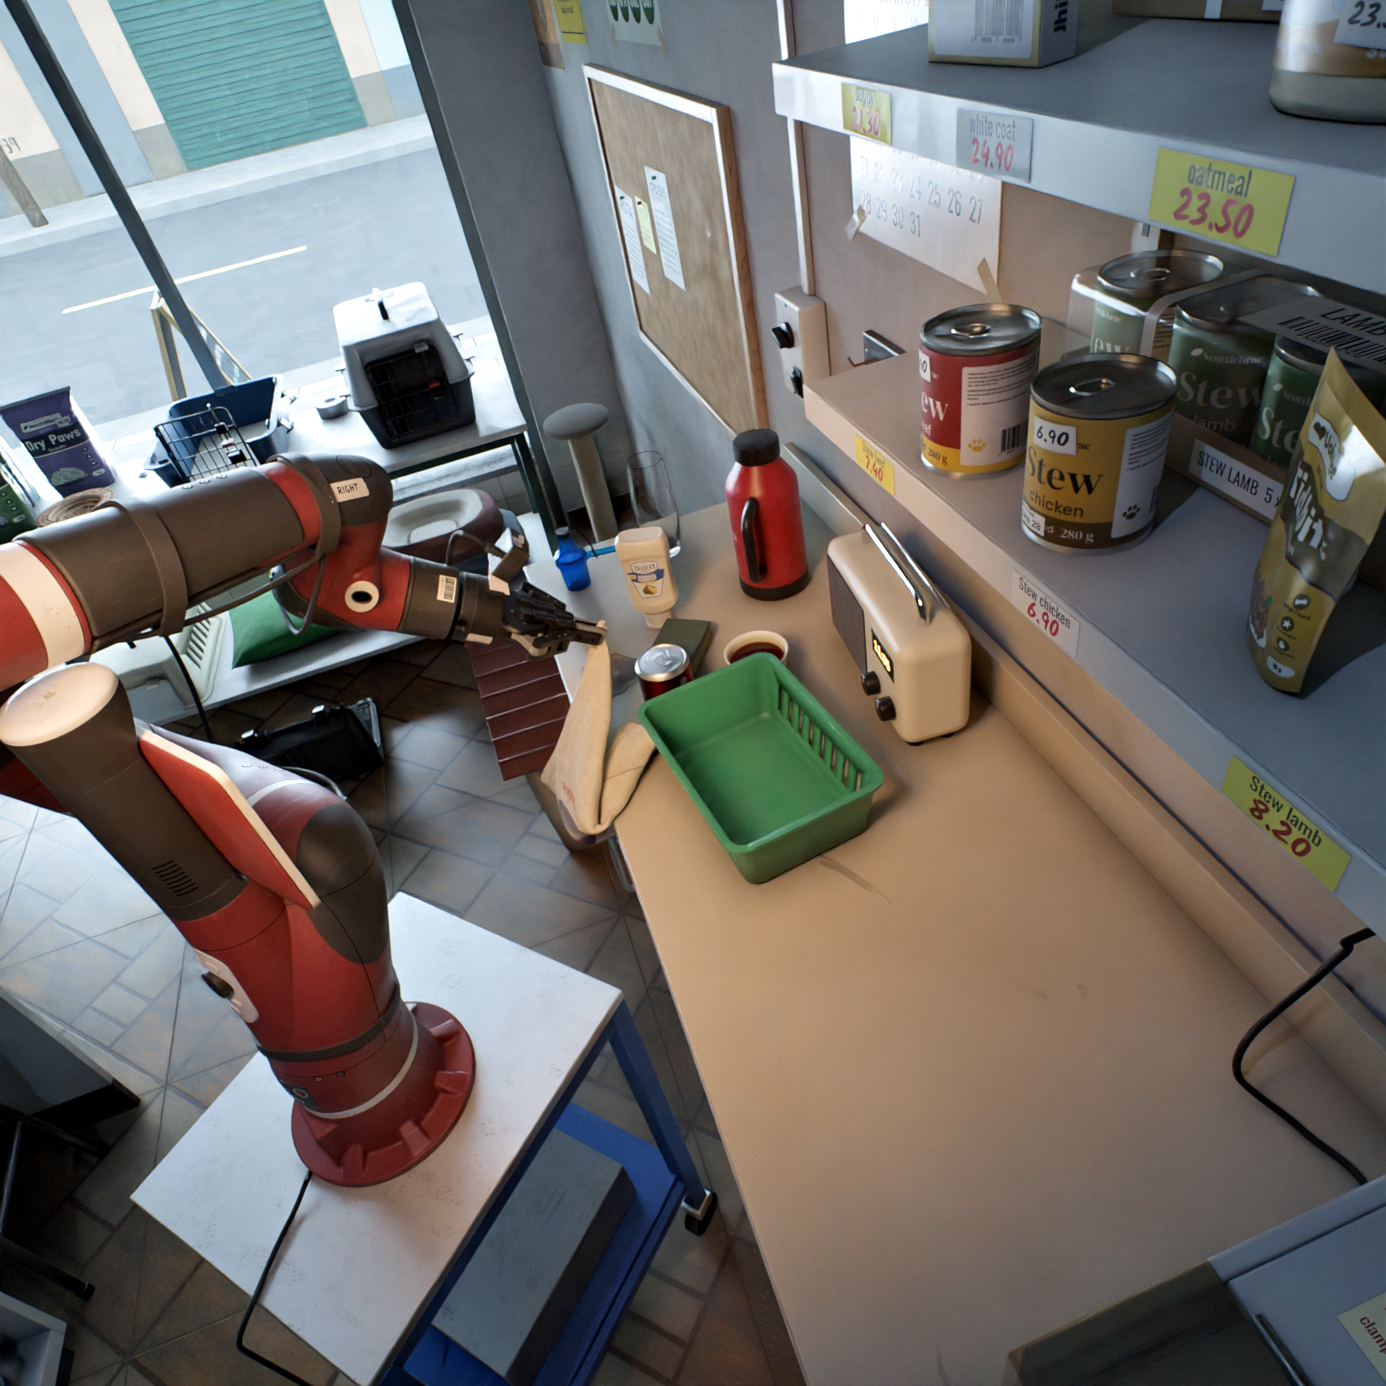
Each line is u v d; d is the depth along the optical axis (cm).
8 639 60.0
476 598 97.4
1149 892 86.8
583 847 221.1
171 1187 99.8
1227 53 40.8
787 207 125.2
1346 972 71.4
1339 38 29.2
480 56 248.0
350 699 283.3
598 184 234.8
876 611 101.7
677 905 94.9
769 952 88.9
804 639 124.1
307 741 227.1
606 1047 182.0
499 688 200.4
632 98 174.2
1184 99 36.1
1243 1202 66.8
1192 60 40.9
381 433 241.9
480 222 271.6
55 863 250.0
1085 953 83.3
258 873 72.3
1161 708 44.1
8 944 230.4
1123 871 89.0
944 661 96.5
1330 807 37.0
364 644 275.8
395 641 274.2
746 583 131.7
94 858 248.8
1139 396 47.7
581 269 288.1
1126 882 88.0
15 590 60.5
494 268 280.1
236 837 68.3
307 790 88.7
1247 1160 68.7
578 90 221.1
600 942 200.8
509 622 99.6
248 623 279.4
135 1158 181.3
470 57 247.5
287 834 84.0
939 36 49.8
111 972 217.9
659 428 266.2
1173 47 43.6
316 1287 89.7
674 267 185.5
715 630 128.9
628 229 213.2
